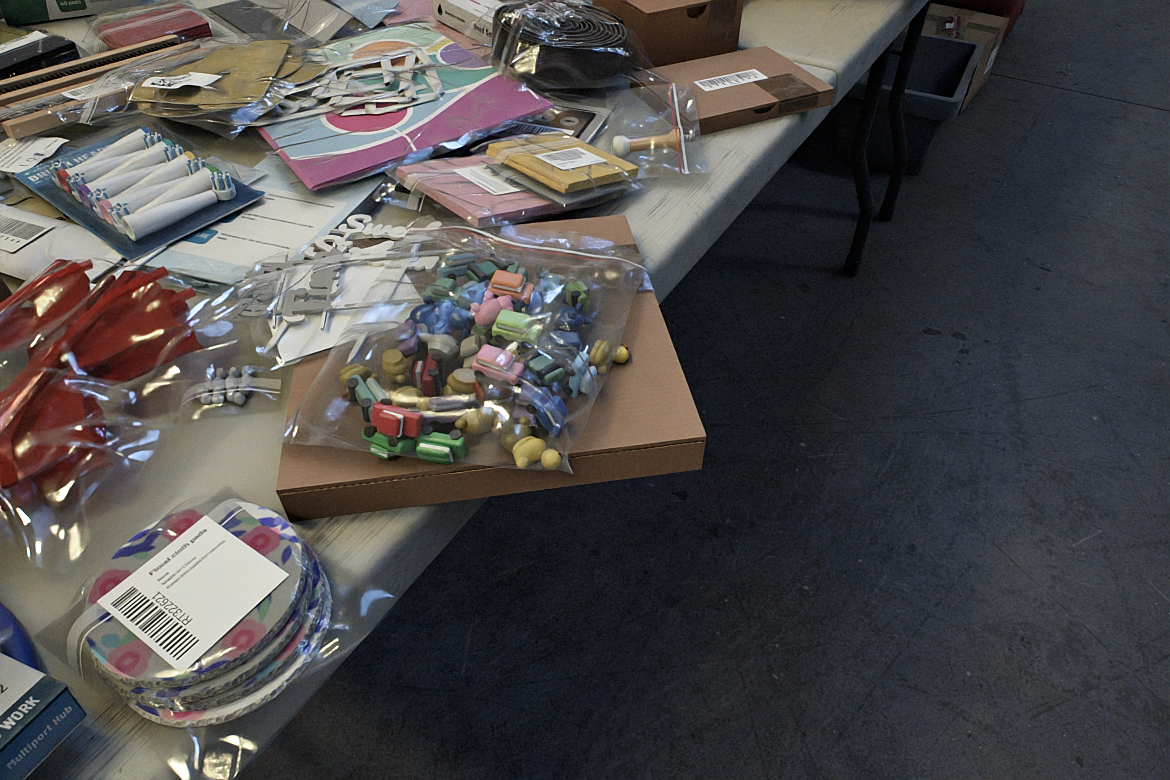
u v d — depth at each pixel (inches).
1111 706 41.26
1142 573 46.95
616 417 14.58
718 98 24.84
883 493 51.21
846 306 64.96
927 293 66.19
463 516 15.55
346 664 42.93
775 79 25.81
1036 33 106.77
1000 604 45.49
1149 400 57.22
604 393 15.03
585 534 48.96
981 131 86.73
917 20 62.39
